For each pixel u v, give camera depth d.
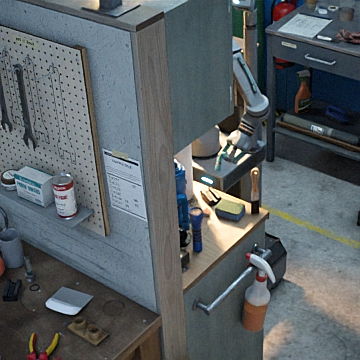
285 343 3.403
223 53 2.167
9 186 2.378
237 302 2.758
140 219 2.190
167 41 1.946
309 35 4.013
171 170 2.145
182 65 2.030
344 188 4.344
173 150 2.127
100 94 2.036
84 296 2.444
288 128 4.448
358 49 3.858
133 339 2.280
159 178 2.111
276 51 4.163
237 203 2.722
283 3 4.522
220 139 3.271
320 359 3.312
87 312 2.387
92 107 2.074
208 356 2.713
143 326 2.322
